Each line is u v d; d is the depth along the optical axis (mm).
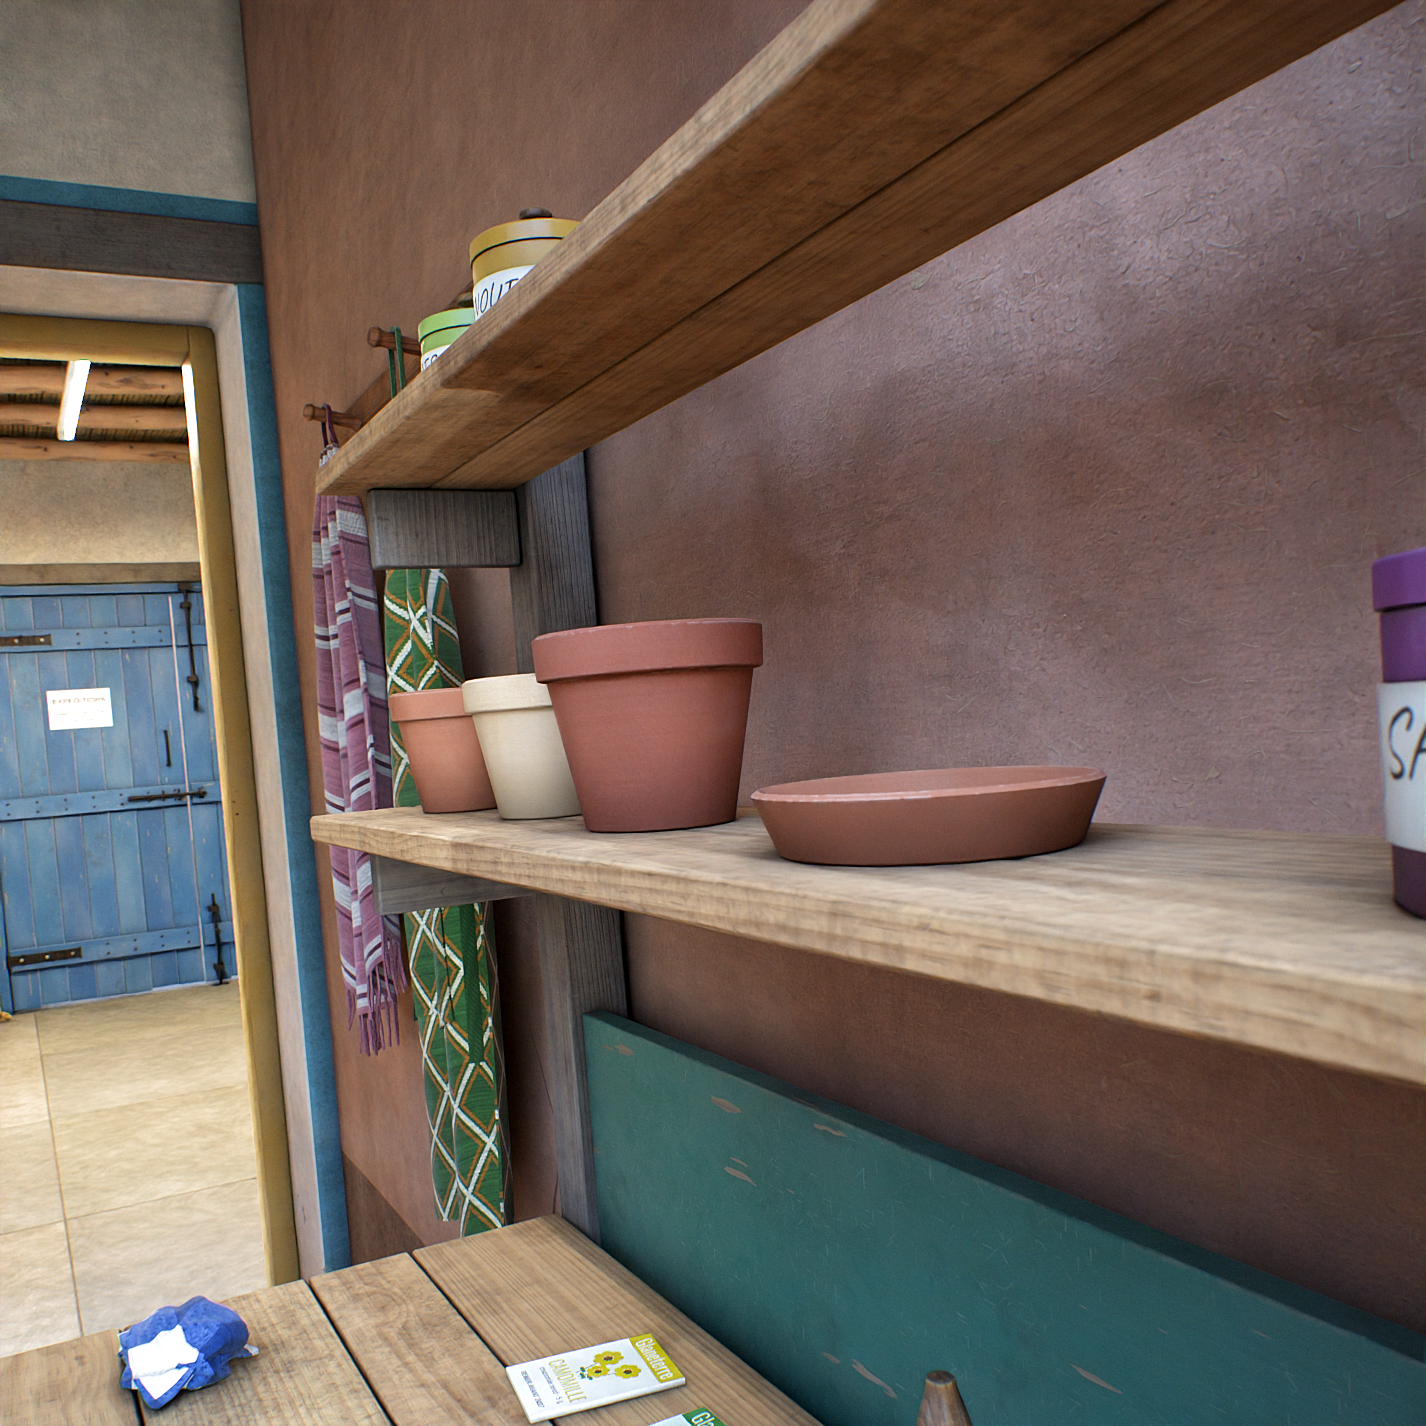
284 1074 2502
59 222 2115
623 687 661
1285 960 265
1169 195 580
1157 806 616
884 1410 772
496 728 834
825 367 821
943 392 724
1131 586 618
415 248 1522
